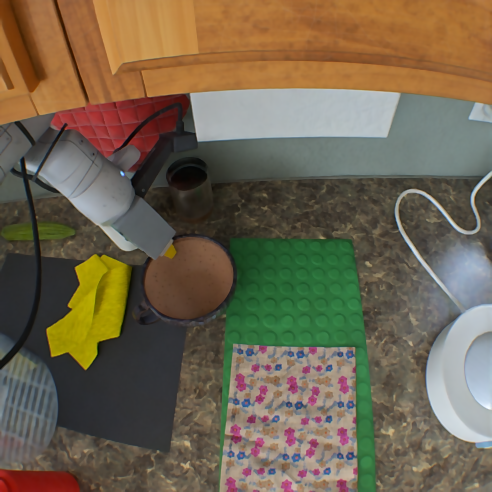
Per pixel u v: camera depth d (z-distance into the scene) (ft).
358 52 0.496
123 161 1.430
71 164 1.123
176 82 0.603
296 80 0.614
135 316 1.524
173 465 1.330
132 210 1.372
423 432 1.369
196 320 1.473
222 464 1.329
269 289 1.820
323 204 2.146
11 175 2.027
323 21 0.451
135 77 0.583
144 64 0.512
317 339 1.661
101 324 1.682
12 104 0.580
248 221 2.079
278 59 0.527
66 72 0.548
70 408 1.451
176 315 1.690
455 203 2.153
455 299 1.717
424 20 0.434
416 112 1.821
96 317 1.709
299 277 1.857
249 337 1.675
